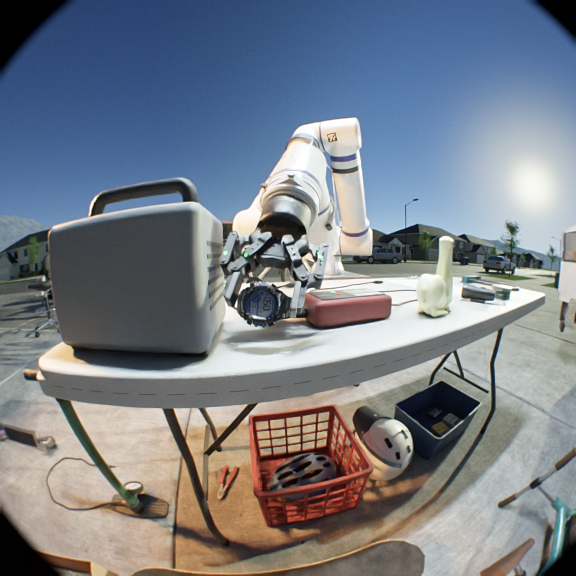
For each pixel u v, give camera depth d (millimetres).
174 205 176
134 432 735
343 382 230
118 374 157
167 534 311
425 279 351
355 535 385
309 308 325
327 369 220
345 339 273
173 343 194
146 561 178
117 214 162
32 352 1038
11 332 1197
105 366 163
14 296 3335
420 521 381
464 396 837
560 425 458
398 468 550
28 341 1188
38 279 3722
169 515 389
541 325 1884
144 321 184
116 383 154
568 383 704
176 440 342
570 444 312
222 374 188
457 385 1150
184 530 349
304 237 281
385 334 284
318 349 245
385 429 650
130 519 305
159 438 750
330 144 733
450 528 309
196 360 207
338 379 227
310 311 322
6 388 467
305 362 215
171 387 173
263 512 401
